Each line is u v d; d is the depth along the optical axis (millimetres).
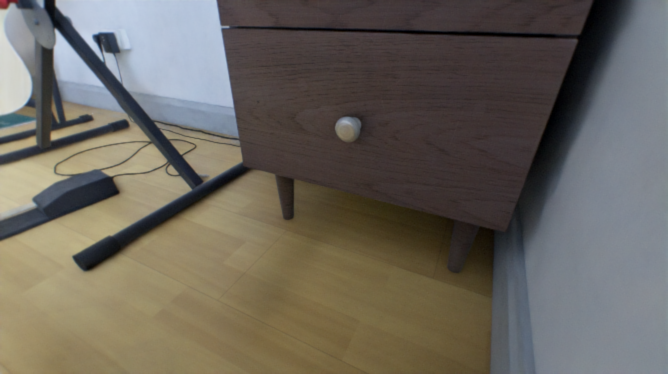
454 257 496
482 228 619
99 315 437
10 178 796
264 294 471
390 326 424
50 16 625
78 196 661
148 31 1050
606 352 179
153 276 502
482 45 305
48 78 739
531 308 327
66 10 1192
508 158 342
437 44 322
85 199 674
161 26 1014
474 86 325
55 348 394
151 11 1003
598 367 183
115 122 1103
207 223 630
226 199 711
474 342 404
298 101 431
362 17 342
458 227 466
